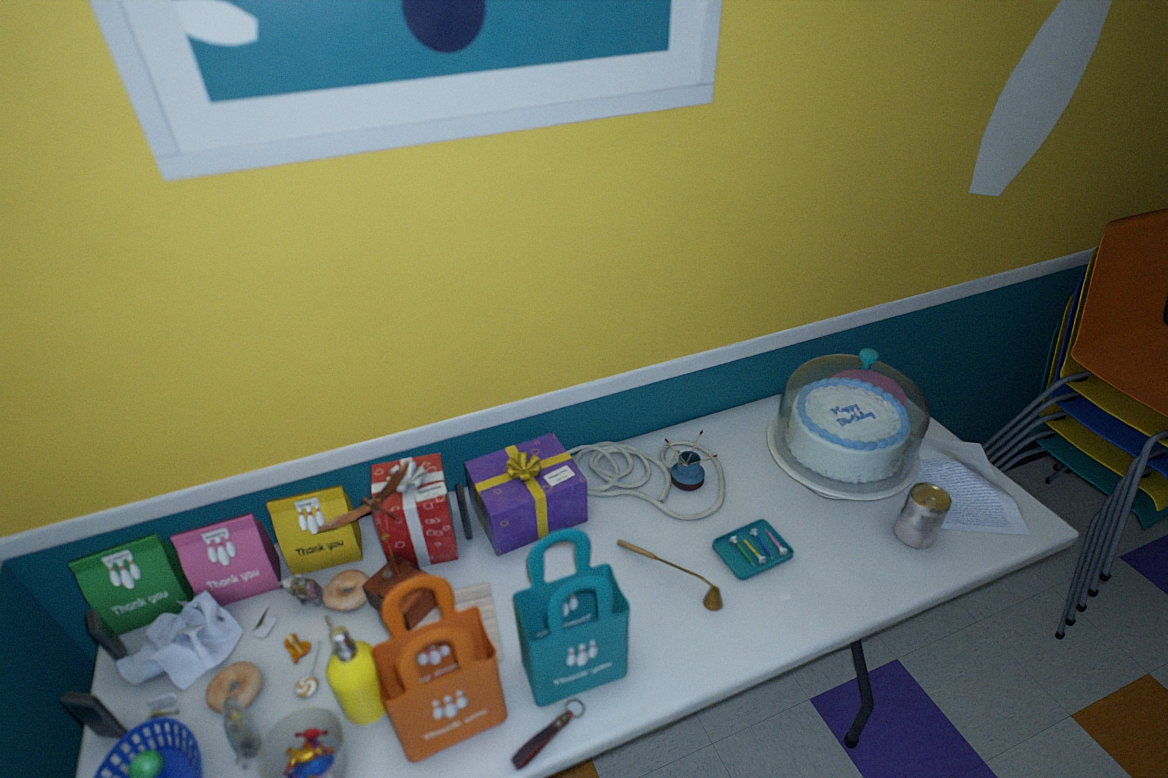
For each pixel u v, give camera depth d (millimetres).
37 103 813
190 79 852
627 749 1726
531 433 1449
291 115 918
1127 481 1688
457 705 965
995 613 2015
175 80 847
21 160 839
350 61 908
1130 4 1396
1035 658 1900
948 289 1710
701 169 1228
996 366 2031
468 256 1150
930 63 1288
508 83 1004
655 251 1295
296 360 1139
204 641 1150
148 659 1095
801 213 1382
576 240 1214
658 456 1515
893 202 1465
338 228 1038
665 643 1152
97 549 1203
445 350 1242
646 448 1536
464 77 975
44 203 874
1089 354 1804
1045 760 1685
